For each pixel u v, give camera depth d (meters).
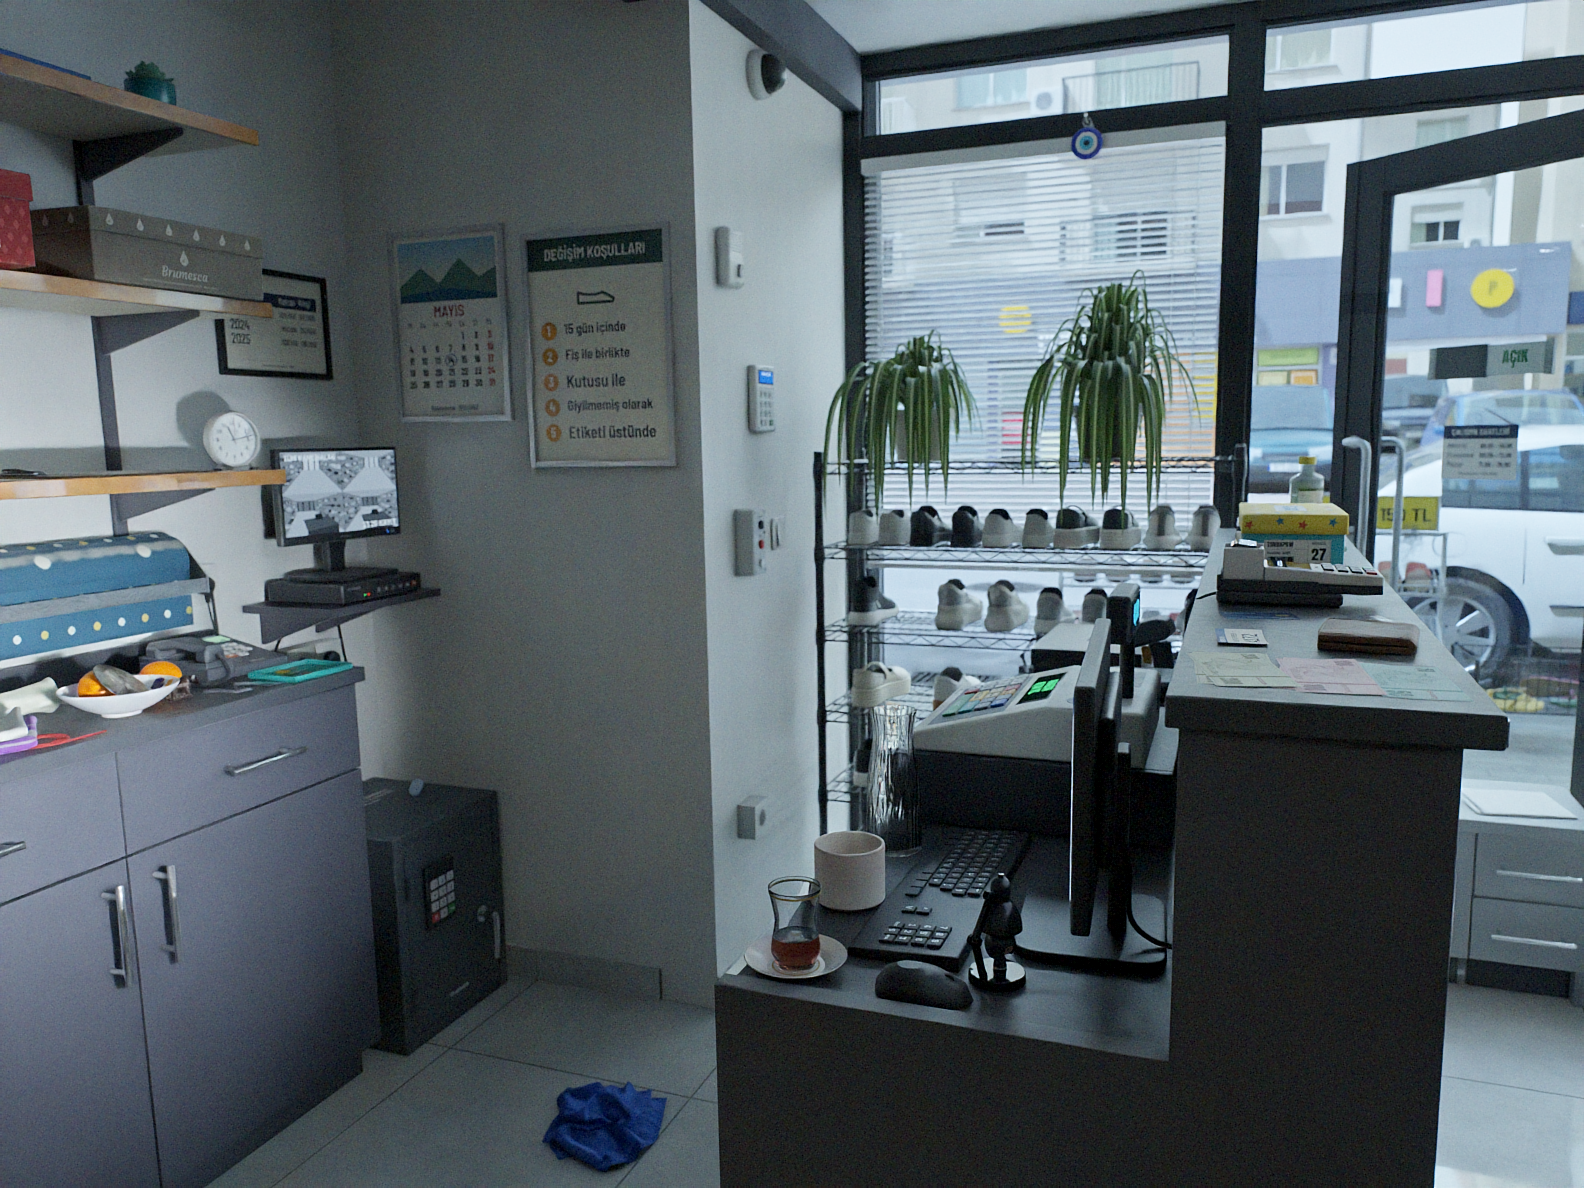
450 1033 2.671
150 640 2.355
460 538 2.837
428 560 2.881
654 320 2.560
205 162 2.452
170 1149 1.991
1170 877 1.540
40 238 1.919
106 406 2.246
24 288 1.797
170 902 1.929
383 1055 2.581
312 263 2.741
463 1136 2.275
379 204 2.784
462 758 2.930
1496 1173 2.110
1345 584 1.465
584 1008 2.777
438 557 2.868
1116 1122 1.090
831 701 3.452
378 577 2.646
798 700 3.192
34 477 1.899
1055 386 3.233
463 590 2.855
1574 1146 2.184
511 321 2.699
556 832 2.858
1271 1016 1.025
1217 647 1.226
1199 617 1.422
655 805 2.745
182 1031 2.005
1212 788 1.015
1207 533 2.810
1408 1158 1.001
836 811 3.533
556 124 2.585
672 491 2.611
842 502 3.480
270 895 2.178
